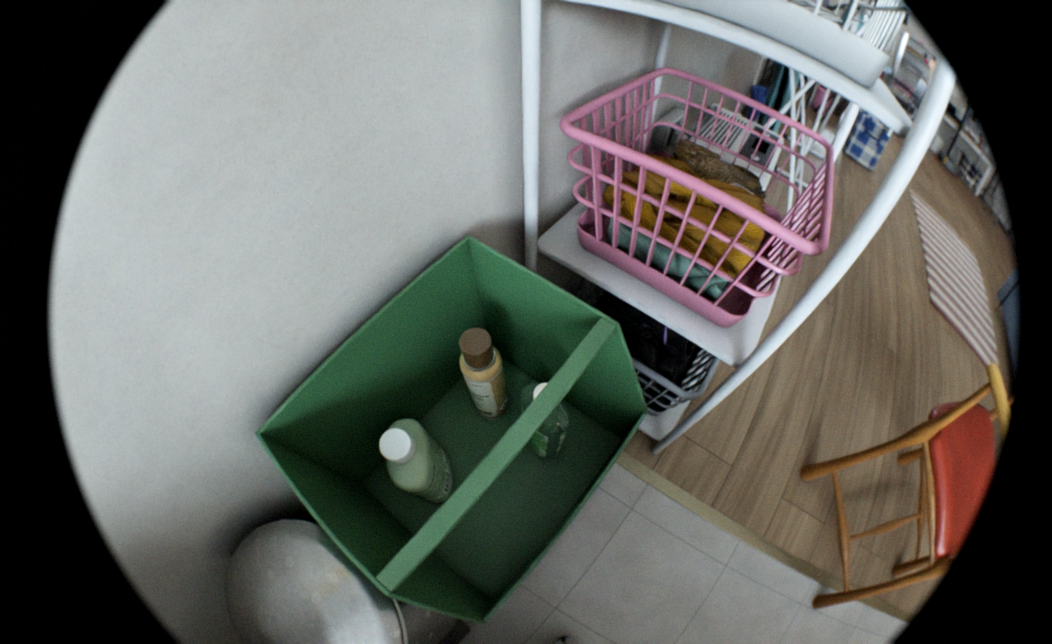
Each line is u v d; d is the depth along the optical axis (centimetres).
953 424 42.4
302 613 28.9
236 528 36.8
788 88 79.0
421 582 33.4
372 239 38.0
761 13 21.8
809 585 64.0
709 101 126.0
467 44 32.1
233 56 15.4
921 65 221.5
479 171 46.5
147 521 21.5
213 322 25.4
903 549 61.2
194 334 23.9
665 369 84.3
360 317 42.7
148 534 21.5
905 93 266.5
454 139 39.6
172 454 24.6
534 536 52.9
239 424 32.5
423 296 46.2
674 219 53.6
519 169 53.5
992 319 112.9
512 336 60.6
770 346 42.3
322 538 36.9
